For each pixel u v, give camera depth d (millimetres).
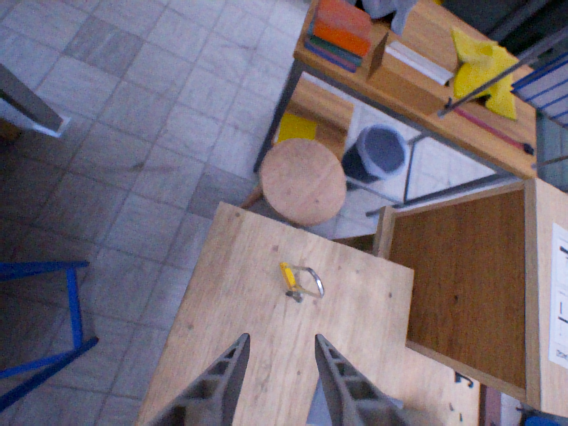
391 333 428
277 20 1631
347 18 554
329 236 1428
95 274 1049
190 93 1343
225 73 1433
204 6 1481
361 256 440
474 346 365
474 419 617
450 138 676
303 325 384
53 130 1082
